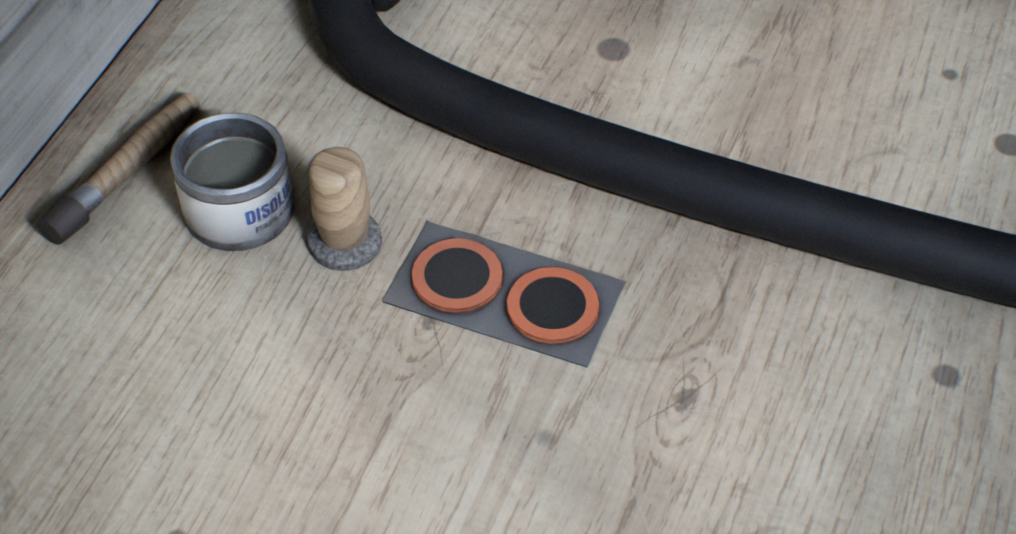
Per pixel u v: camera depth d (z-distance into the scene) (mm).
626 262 591
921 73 655
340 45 637
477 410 549
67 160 625
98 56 655
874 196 612
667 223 604
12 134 612
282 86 651
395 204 610
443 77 618
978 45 666
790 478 532
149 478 532
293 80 653
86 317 575
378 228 597
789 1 684
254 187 573
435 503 526
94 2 640
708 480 531
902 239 568
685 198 589
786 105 644
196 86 651
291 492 528
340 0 647
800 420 547
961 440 542
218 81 653
